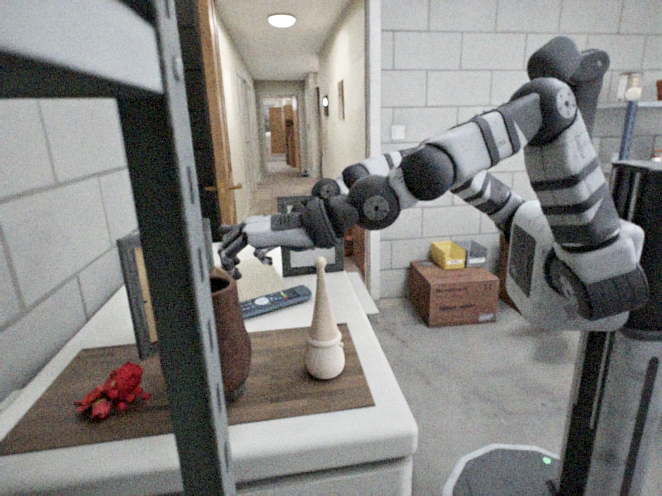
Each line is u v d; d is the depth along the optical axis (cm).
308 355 63.6
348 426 54.1
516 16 254.4
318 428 53.9
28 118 85.5
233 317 56.3
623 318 73.5
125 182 136.2
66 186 98.6
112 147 127.3
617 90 258.8
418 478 145.1
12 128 80.1
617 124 287.2
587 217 56.9
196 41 228.6
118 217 128.4
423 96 258.6
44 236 88.1
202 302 24.6
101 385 58.7
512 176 284.8
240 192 508.4
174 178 24.7
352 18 377.6
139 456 49.9
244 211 544.0
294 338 76.3
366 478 54.7
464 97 263.2
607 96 280.1
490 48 257.3
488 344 231.1
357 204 47.0
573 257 59.7
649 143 295.7
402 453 54.5
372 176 48.0
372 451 53.5
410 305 282.5
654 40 274.3
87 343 76.5
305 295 90.9
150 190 24.7
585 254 59.1
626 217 79.7
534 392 189.6
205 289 25.7
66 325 94.5
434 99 260.2
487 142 48.6
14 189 79.4
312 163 959.2
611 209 58.8
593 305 59.9
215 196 252.4
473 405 181.8
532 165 59.2
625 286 58.6
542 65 70.8
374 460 54.3
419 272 262.6
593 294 59.5
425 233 285.6
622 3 263.7
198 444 30.3
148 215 25.1
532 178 60.0
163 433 53.3
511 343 231.7
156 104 23.4
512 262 91.3
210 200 254.2
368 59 246.5
